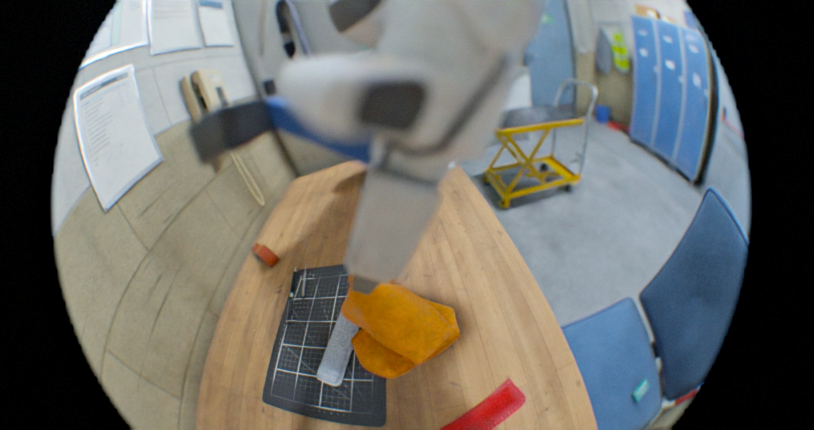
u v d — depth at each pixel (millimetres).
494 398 169
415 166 119
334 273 407
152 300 188
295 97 63
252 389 216
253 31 559
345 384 226
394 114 72
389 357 237
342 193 675
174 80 282
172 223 297
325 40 656
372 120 67
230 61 523
